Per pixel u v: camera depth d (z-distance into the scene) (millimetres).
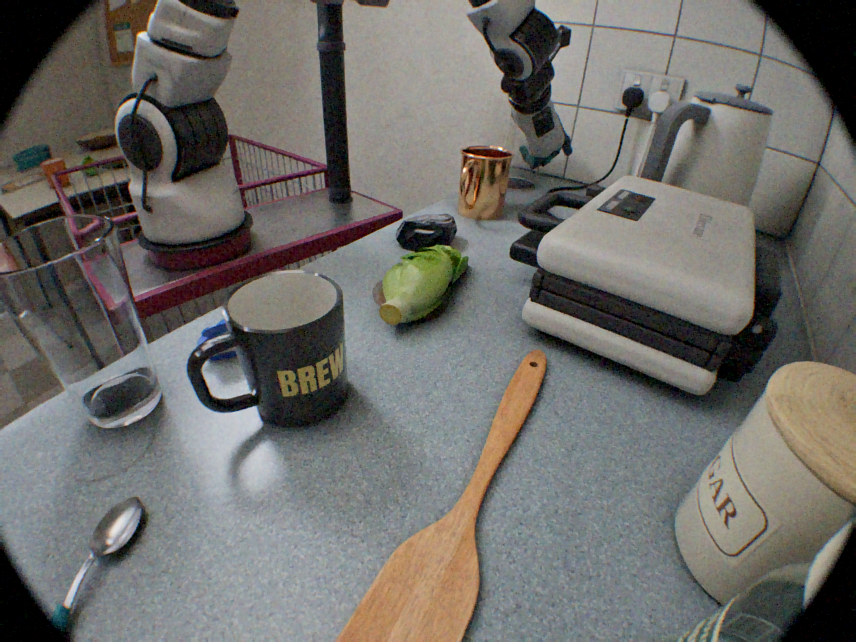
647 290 315
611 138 789
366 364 372
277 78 1219
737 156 516
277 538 241
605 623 207
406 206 1185
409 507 262
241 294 294
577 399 347
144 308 523
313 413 305
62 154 1727
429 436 309
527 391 341
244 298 298
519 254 473
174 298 548
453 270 465
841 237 428
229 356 371
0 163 1585
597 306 352
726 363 363
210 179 570
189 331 401
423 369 370
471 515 252
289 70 1176
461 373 368
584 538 248
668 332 324
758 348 339
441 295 423
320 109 1186
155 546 229
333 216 756
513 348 400
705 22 596
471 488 268
